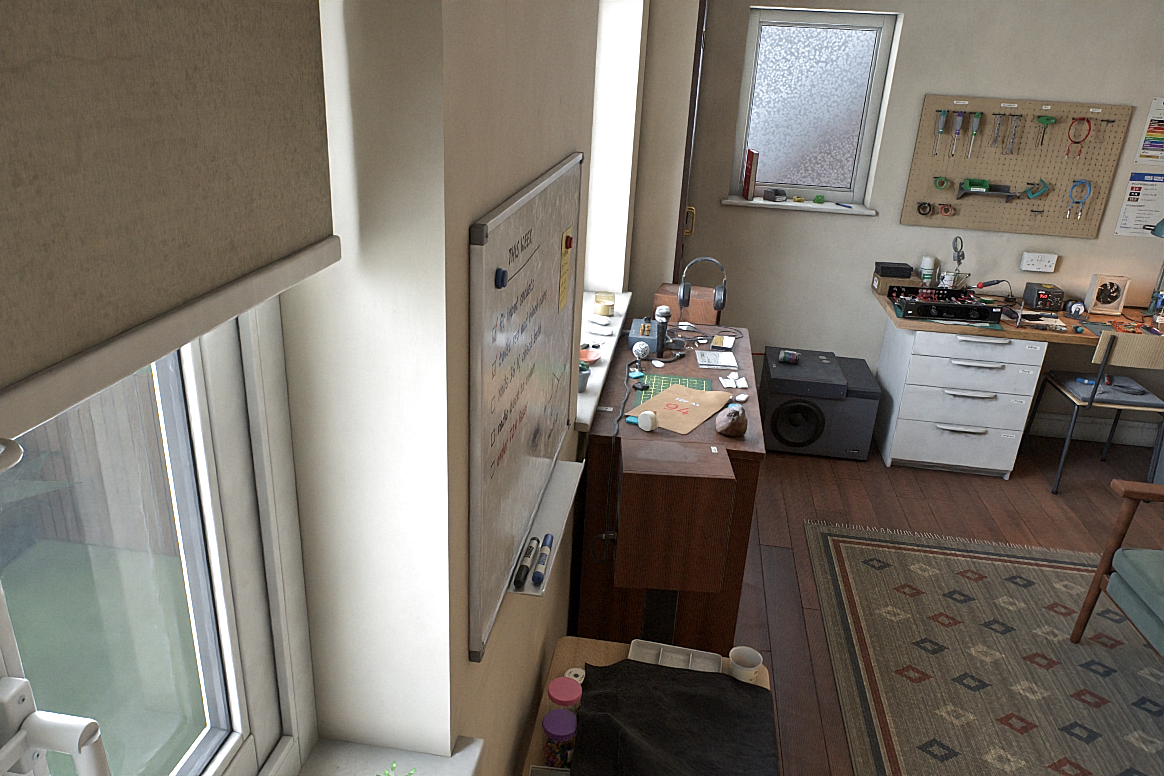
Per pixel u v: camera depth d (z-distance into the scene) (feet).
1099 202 13.045
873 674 8.623
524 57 3.617
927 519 11.683
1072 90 12.595
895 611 9.641
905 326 12.212
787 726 7.911
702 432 7.261
